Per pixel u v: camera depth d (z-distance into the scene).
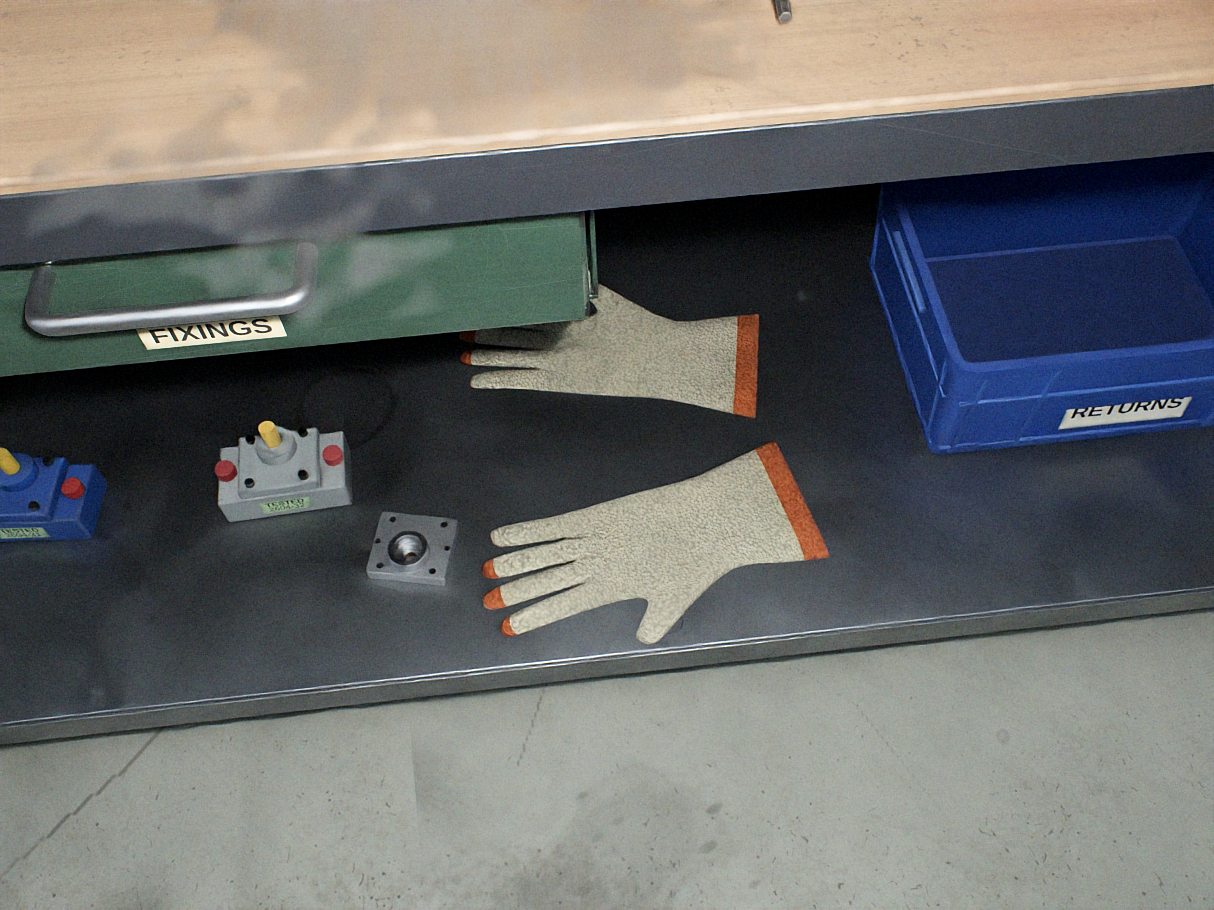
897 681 1.248
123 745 1.224
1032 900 1.115
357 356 1.244
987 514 1.113
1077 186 1.237
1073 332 1.236
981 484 1.133
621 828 1.163
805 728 1.219
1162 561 1.080
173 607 1.073
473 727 1.227
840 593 1.067
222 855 1.156
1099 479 1.134
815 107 0.436
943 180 1.209
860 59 0.451
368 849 1.156
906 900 1.117
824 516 1.116
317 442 1.119
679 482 1.137
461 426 1.187
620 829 1.162
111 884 1.142
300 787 1.194
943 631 1.068
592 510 1.119
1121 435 1.159
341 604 1.072
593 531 1.104
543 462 1.159
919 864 1.137
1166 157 1.218
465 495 1.138
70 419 1.203
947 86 0.441
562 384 1.209
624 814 1.171
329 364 1.238
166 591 1.083
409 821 1.171
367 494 1.141
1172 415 1.124
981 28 0.461
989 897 1.117
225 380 1.229
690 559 1.084
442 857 1.150
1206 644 1.265
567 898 1.125
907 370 1.188
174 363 1.244
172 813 1.181
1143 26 0.460
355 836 1.164
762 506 1.116
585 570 1.080
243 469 1.099
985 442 1.134
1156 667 1.251
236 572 1.093
